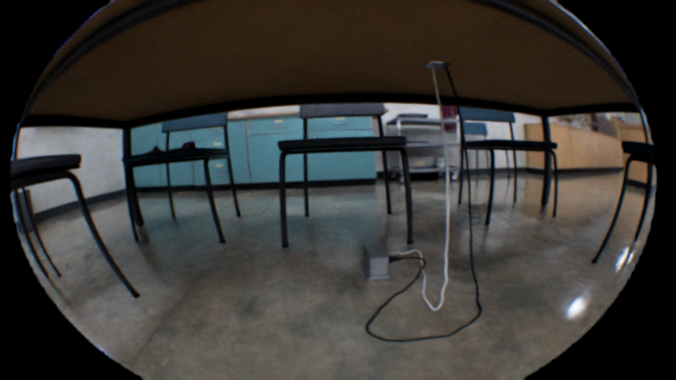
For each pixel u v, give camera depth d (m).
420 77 0.691
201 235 0.959
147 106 0.743
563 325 0.176
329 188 2.234
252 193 2.099
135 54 0.294
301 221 1.190
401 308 0.433
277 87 0.791
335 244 0.867
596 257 0.347
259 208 1.501
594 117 2.527
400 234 0.933
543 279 0.402
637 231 0.266
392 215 1.226
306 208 1.277
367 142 0.781
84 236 0.736
